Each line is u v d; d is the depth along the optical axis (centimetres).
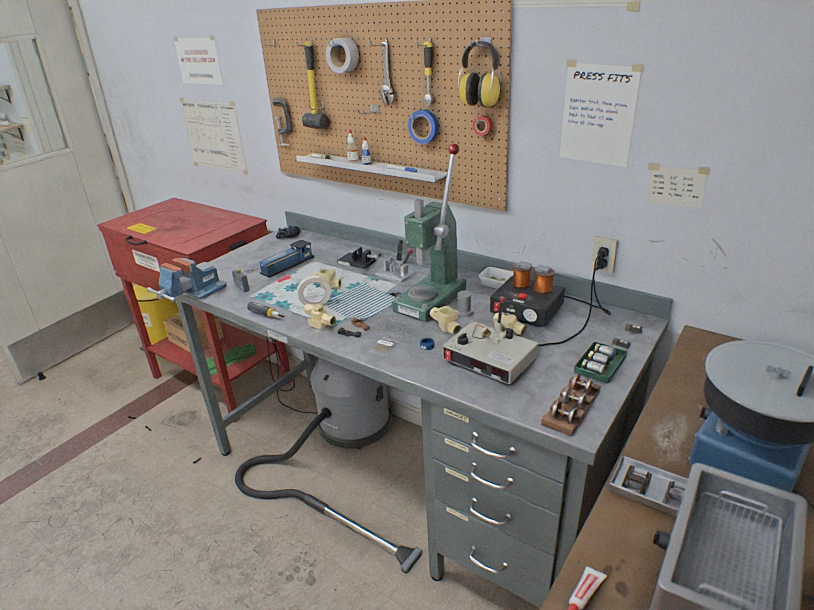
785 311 156.4
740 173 148.4
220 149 271.6
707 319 170.7
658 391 146.1
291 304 197.0
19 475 253.9
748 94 139.4
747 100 140.1
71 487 246.4
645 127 157.5
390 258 213.0
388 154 211.7
